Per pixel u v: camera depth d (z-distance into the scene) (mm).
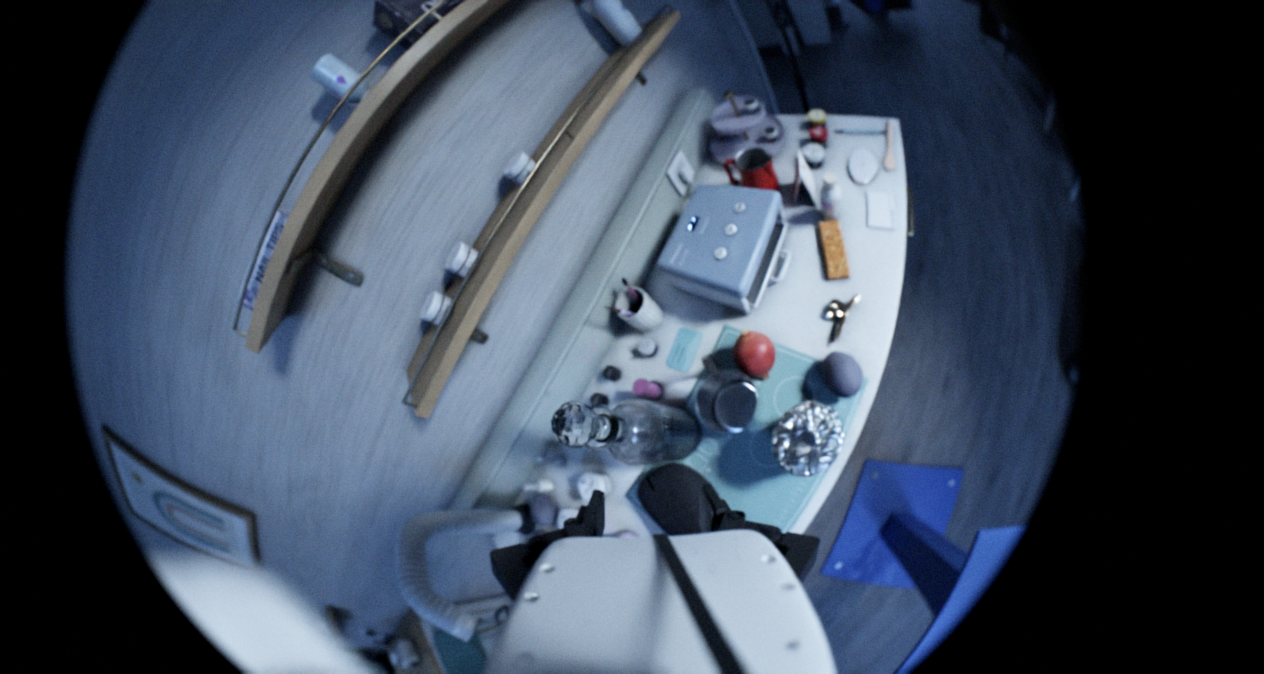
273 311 229
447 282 475
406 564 260
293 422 326
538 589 61
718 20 765
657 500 371
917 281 629
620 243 602
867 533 391
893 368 611
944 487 252
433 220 436
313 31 219
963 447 260
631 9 543
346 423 395
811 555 58
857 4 1108
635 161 668
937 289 548
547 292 606
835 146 446
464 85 401
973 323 380
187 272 177
